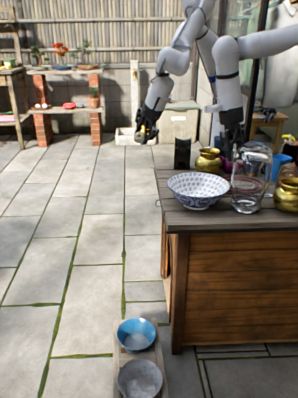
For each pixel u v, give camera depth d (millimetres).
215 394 1189
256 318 1265
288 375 1251
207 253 1115
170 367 1288
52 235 2151
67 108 3706
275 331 1301
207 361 1309
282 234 1089
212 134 1593
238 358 1324
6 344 1397
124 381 1097
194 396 1184
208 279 1168
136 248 2008
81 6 3752
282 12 2339
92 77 3722
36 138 4201
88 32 3871
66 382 1239
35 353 1355
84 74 4056
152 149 3727
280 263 1145
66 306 1588
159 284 1717
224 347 1368
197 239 1088
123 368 1102
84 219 2334
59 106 4225
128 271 1815
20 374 1272
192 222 1039
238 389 1205
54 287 1706
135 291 1673
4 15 3771
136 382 1109
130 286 1707
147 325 1274
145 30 3877
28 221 2319
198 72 4085
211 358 1325
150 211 2423
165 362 1308
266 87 2562
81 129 4371
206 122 3589
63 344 1393
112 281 1743
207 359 1322
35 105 3806
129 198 2620
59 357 1337
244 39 961
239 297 1212
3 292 1679
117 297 1637
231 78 967
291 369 1273
